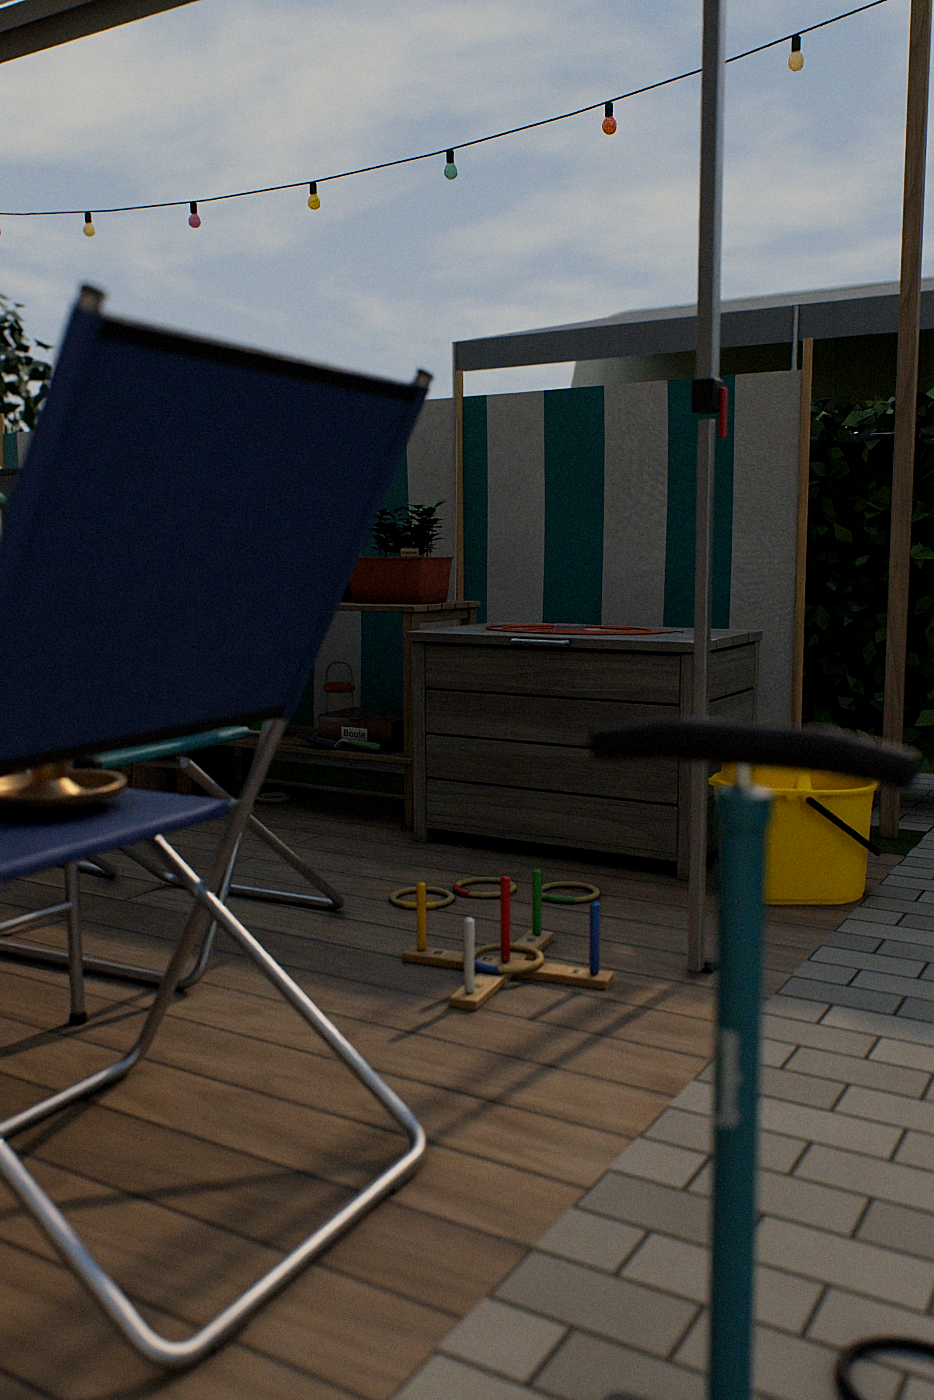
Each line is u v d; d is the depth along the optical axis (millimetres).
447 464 3872
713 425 2069
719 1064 947
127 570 1193
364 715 3524
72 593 1146
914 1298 1249
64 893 2742
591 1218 1401
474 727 3083
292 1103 1696
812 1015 2007
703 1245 1346
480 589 3859
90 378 1022
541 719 2980
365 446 1422
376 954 2319
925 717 3409
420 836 3206
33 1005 2066
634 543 3581
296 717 4297
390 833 3307
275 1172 1508
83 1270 1148
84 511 1101
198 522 1243
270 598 1430
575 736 2937
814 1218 1399
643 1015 2010
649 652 3290
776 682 3396
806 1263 1311
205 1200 1444
